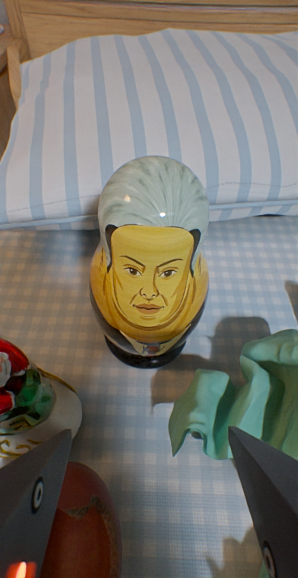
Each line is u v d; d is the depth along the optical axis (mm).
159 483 209
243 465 100
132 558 185
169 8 574
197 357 267
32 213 277
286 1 569
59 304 297
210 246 351
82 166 278
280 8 579
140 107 303
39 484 82
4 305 295
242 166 290
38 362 257
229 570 183
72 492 149
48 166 284
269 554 80
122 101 310
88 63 366
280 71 347
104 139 285
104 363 262
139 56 370
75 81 330
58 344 270
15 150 307
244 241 358
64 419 192
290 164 301
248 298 308
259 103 315
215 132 295
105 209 153
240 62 361
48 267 324
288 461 88
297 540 65
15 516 69
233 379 256
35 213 278
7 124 681
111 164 279
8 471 86
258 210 322
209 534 193
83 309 292
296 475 80
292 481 77
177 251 154
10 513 67
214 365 263
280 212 334
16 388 159
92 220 295
